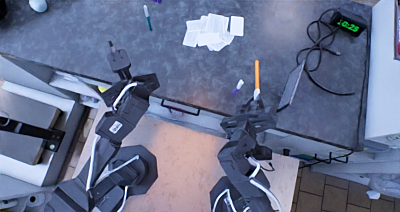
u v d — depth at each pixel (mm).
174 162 981
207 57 903
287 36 939
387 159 1058
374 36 937
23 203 1353
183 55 902
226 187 941
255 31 940
